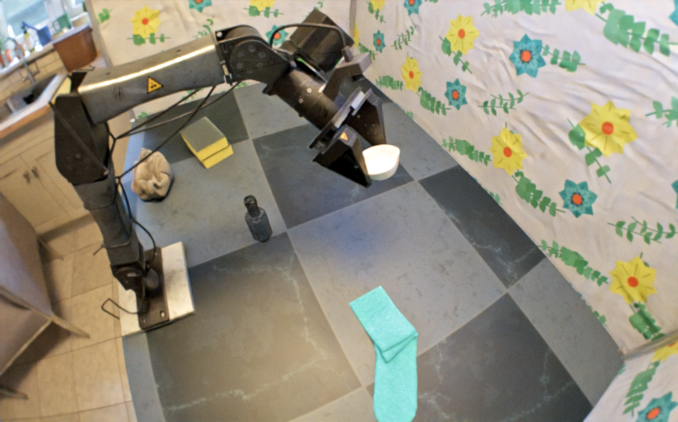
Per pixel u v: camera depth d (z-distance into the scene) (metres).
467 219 0.717
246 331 0.489
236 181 0.741
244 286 0.550
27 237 0.843
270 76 0.322
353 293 0.565
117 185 0.330
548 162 0.577
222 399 0.396
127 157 0.770
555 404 0.411
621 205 0.439
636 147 0.383
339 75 0.330
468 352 0.493
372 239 0.657
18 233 0.767
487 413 0.411
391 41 0.943
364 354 0.484
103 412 0.735
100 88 0.215
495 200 0.770
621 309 0.471
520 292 0.584
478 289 0.587
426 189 0.777
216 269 0.567
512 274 0.615
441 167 0.842
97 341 0.949
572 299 0.571
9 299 0.523
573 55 0.436
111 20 0.624
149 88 0.250
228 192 0.713
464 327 0.528
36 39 0.957
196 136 0.745
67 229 1.280
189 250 0.588
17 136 0.747
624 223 0.440
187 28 0.804
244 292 0.542
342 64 0.323
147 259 0.521
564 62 0.459
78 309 1.022
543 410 0.405
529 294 0.581
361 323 0.522
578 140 0.492
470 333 0.520
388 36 0.947
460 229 0.694
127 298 0.471
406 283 0.589
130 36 0.702
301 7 0.969
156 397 0.369
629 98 0.367
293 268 0.591
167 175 0.678
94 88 0.211
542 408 0.408
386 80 1.064
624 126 0.393
